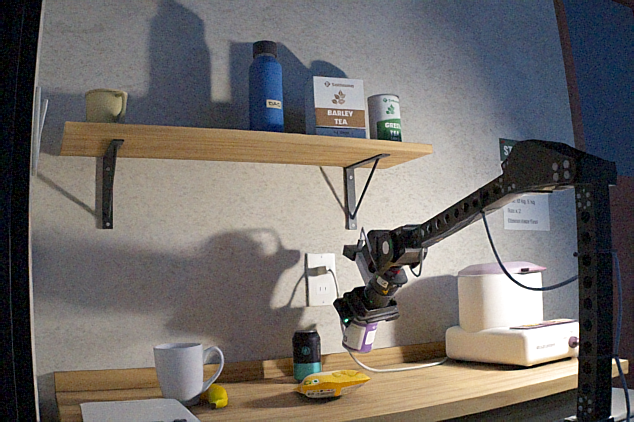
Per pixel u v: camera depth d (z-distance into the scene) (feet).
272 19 4.677
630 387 6.422
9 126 2.141
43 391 3.673
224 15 4.509
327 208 4.691
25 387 2.093
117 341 3.924
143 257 4.066
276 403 3.329
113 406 2.959
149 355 4.004
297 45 4.743
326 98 4.286
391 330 4.810
